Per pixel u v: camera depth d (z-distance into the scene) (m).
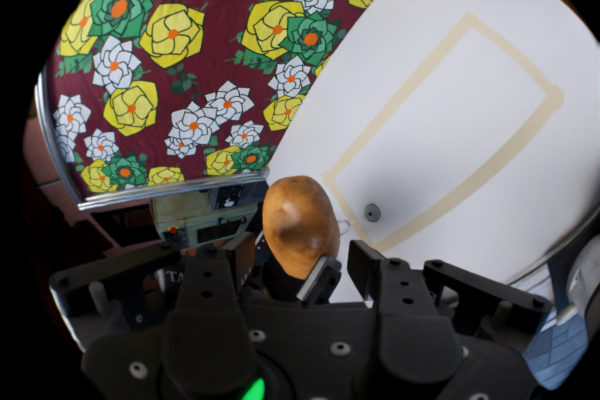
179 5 0.140
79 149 0.156
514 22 0.116
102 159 0.233
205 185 0.541
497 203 0.226
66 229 0.472
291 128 0.570
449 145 0.276
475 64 0.208
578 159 0.097
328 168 0.483
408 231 0.351
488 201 0.237
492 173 0.228
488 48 0.179
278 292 2.529
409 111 0.317
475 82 0.218
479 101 0.222
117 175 0.300
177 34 0.186
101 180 0.261
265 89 0.417
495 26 0.150
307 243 0.122
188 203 0.997
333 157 0.466
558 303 0.087
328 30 0.346
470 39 0.197
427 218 0.321
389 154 0.361
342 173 0.453
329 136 0.466
